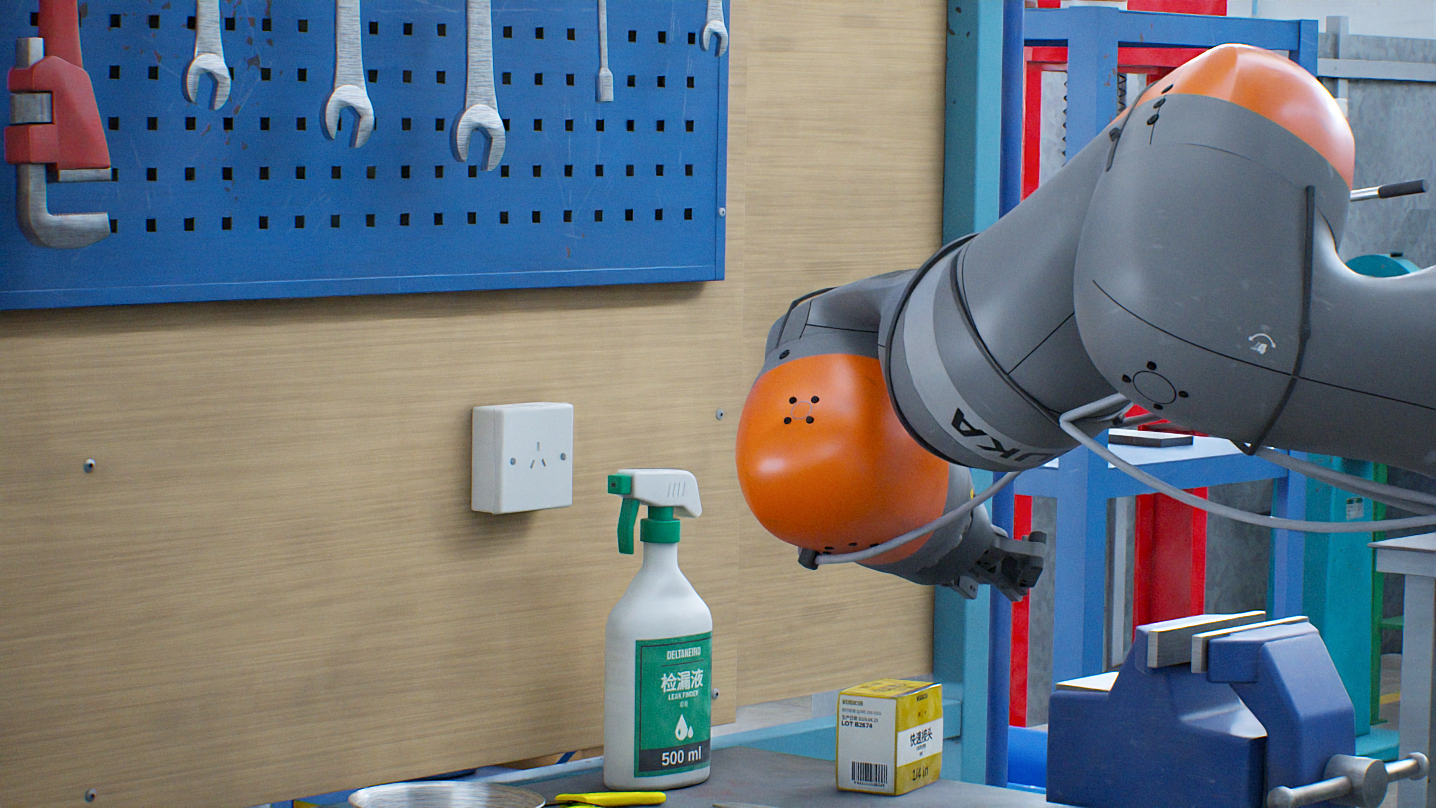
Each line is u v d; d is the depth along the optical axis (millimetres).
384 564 3000
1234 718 2840
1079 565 3788
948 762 3664
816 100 3477
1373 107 8607
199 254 2797
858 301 2311
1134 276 1961
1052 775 2884
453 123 2934
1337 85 8457
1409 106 8736
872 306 2297
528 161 3071
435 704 3055
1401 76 8650
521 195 3067
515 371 3105
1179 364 1962
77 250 2703
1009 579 2568
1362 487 2017
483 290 3069
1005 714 3718
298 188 2872
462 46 3001
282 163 2857
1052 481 3807
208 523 2849
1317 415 1981
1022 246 2122
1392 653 9608
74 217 2625
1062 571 3801
